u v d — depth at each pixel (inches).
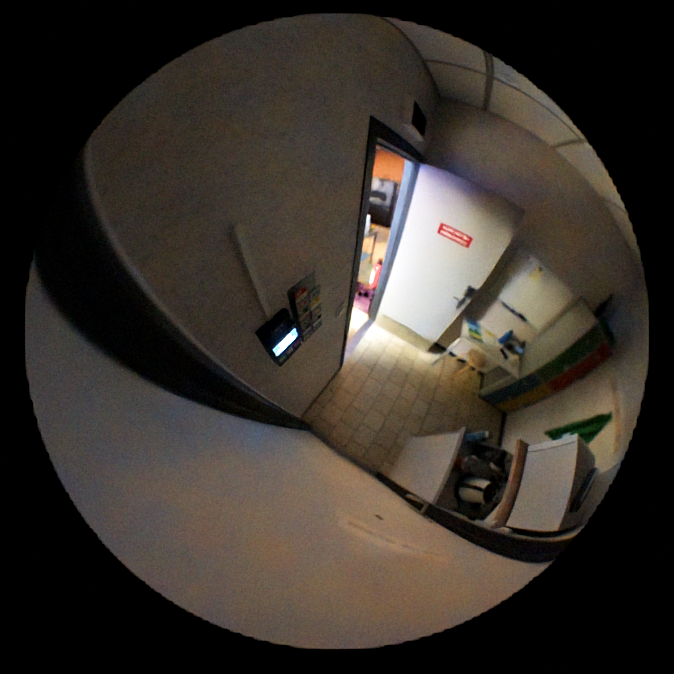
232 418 10.82
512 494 8.65
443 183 30.04
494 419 59.02
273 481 6.78
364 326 92.52
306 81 3.78
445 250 44.15
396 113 11.96
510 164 16.25
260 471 6.86
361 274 122.29
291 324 21.12
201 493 2.57
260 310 17.27
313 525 4.64
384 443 57.66
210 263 9.75
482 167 23.31
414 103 10.09
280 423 23.41
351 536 4.88
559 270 22.08
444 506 19.69
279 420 23.30
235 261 11.60
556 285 25.11
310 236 17.56
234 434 8.64
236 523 2.43
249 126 5.07
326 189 14.77
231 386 10.64
